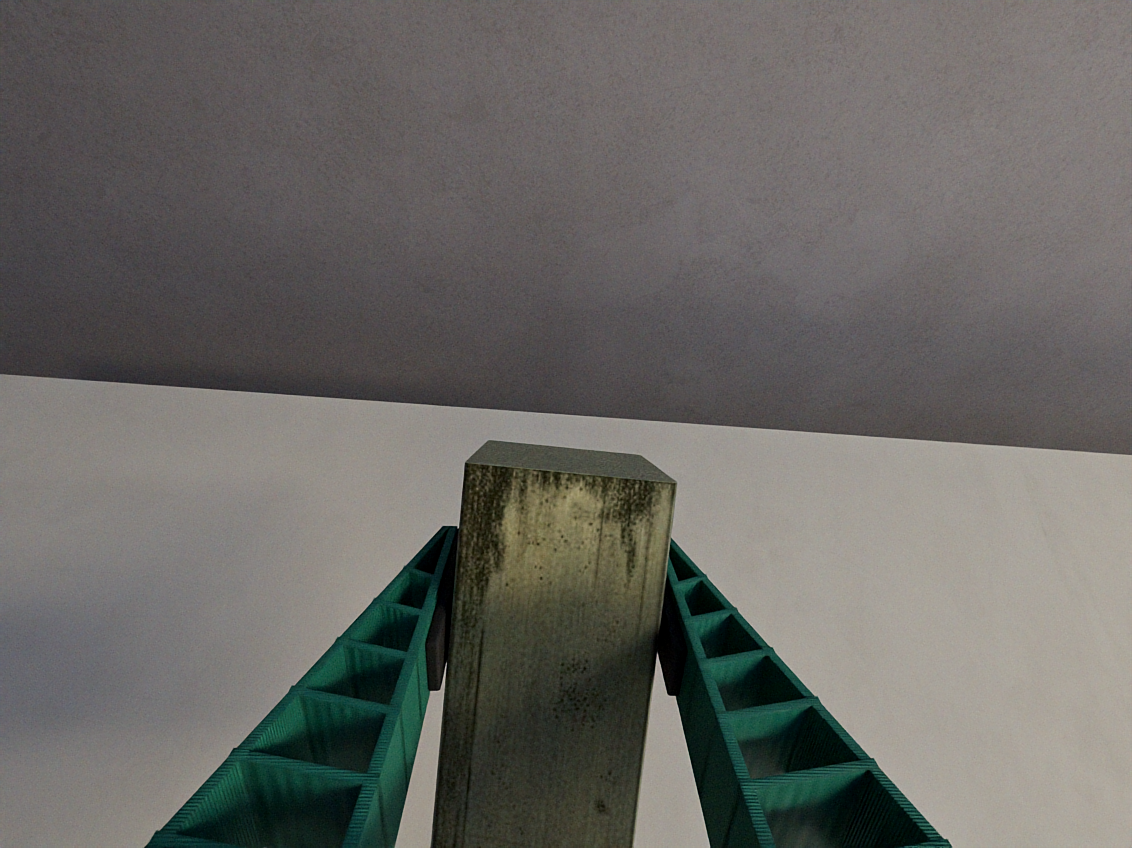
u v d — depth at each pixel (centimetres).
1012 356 61.6
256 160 43.6
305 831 6.6
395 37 38.1
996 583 37.3
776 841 6.7
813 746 7.4
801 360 60.9
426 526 34.7
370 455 38.1
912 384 64.2
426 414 41.6
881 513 40.5
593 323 56.2
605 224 48.6
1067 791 28.4
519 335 56.9
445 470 38.1
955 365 62.3
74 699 25.6
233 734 25.5
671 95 41.4
